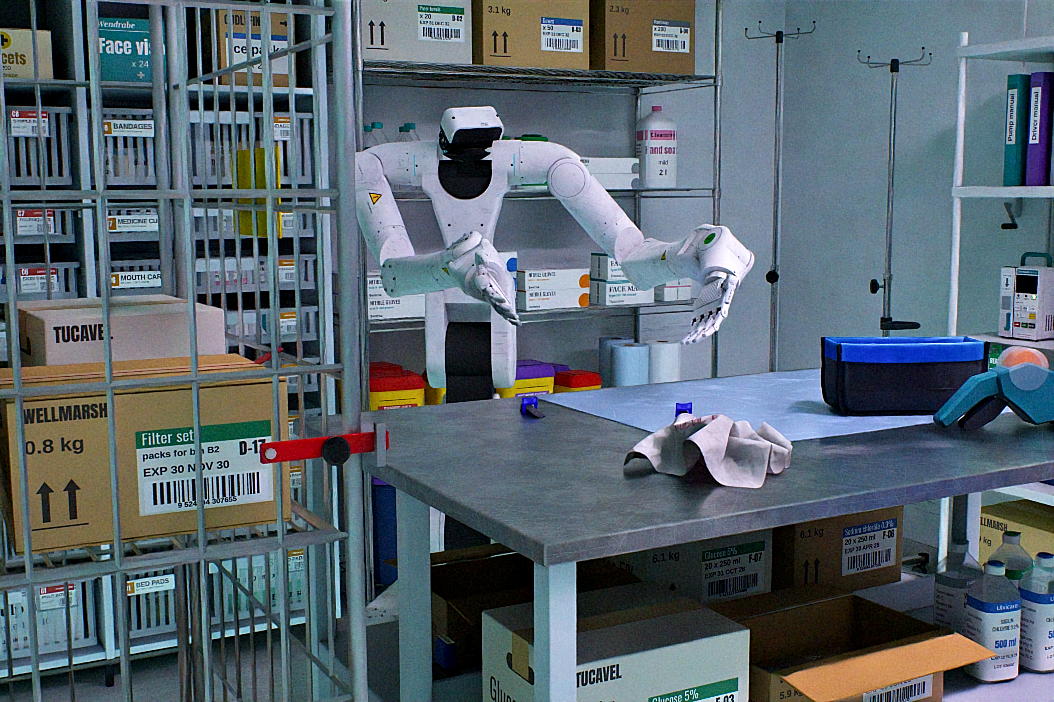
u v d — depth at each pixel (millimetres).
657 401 2400
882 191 4461
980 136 4062
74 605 3336
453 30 3684
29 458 1305
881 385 2215
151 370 1469
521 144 2762
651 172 4200
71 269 3317
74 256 3388
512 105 4324
